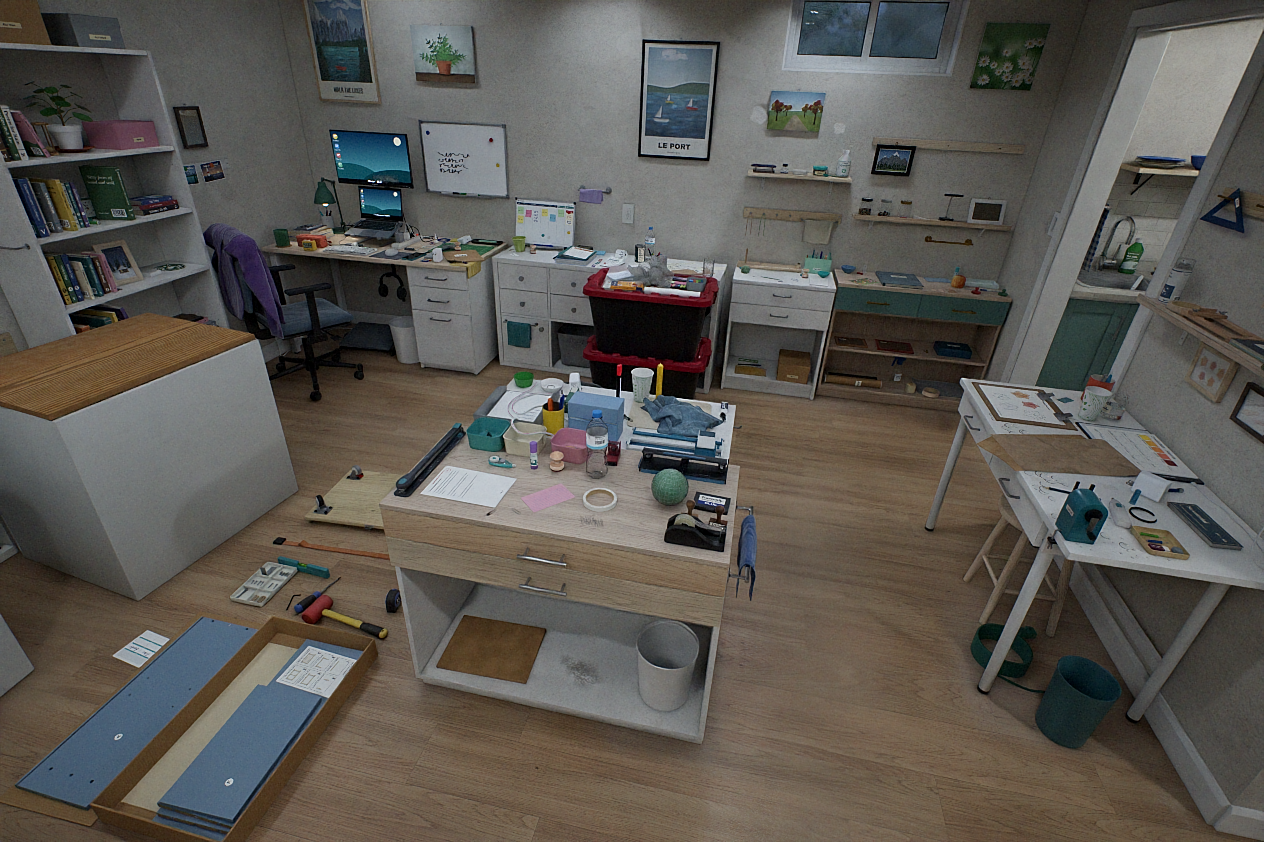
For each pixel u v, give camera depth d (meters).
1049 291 3.136
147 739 1.802
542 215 4.061
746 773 1.798
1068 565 2.174
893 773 1.814
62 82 2.756
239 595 2.316
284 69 4.003
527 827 1.647
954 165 3.515
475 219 4.267
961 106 3.379
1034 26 3.139
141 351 2.355
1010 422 2.195
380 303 4.739
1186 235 2.129
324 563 2.496
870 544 2.723
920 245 3.745
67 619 2.201
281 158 4.077
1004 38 3.187
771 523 2.829
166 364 2.264
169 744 1.794
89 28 2.630
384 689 1.998
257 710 1.839
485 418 1.936
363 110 4.084
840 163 3.554
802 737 1.904
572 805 1.701
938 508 2.759
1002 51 3.214
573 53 3.663
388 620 2.250
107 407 2.056
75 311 2.680
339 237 4.237
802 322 3.717
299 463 3.118
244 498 2.638
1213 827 1.711
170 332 2.530
